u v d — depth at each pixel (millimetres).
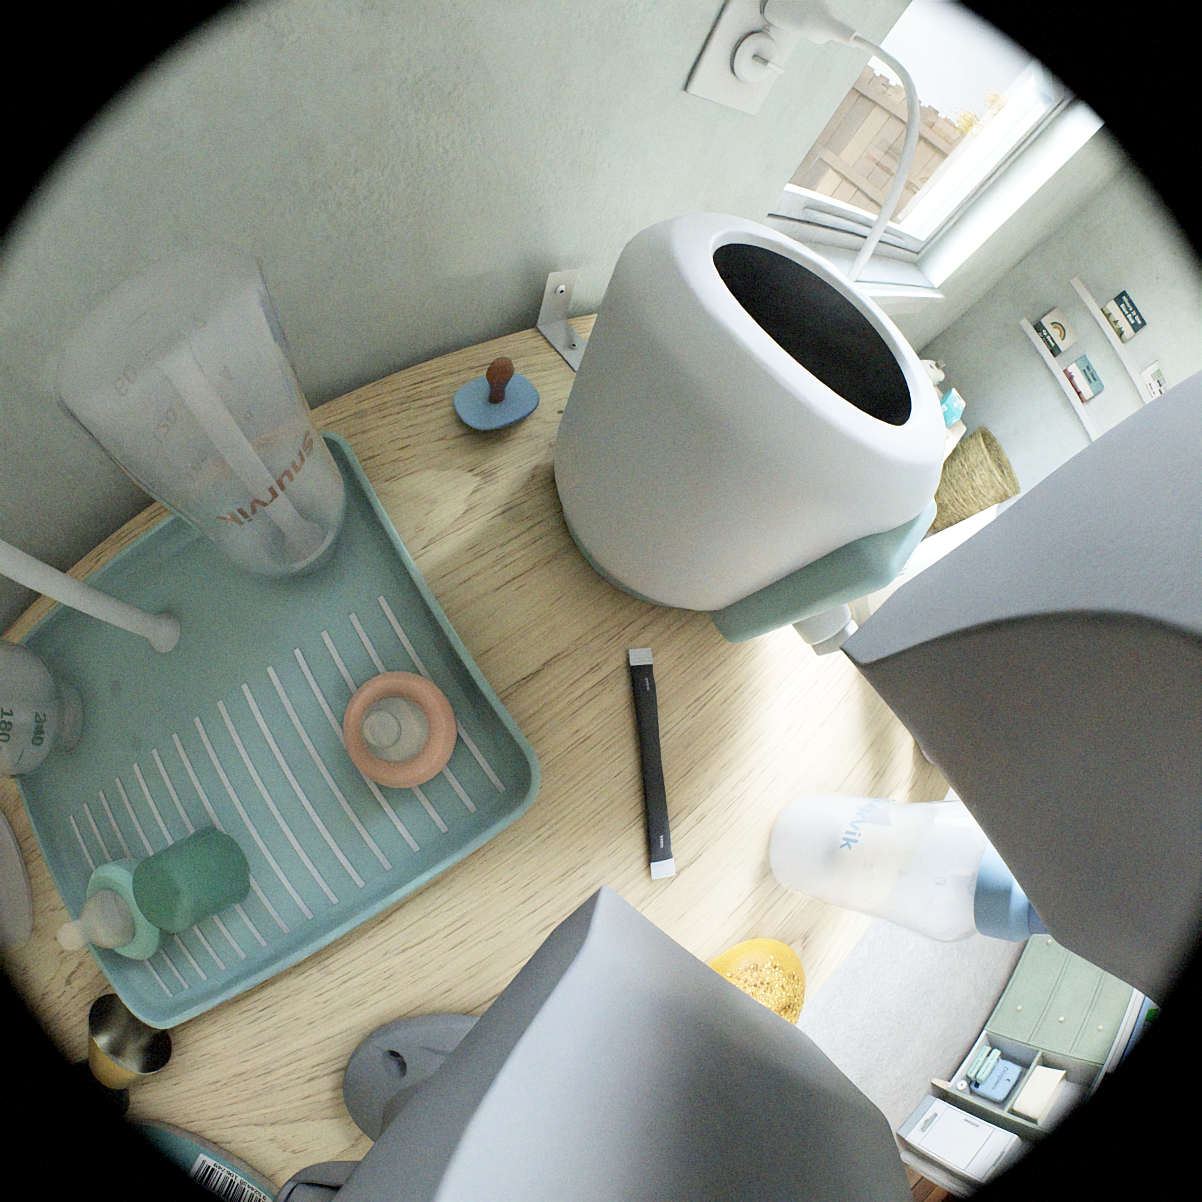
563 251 220
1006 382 1315
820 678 237
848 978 1052
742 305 149
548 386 240
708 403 93
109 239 57
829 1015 992
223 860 122
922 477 100
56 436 90
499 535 205
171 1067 71
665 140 163
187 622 144
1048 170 304
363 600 173
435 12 57
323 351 182
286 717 149
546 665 194
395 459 201
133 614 113
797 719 224
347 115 82
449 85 90
